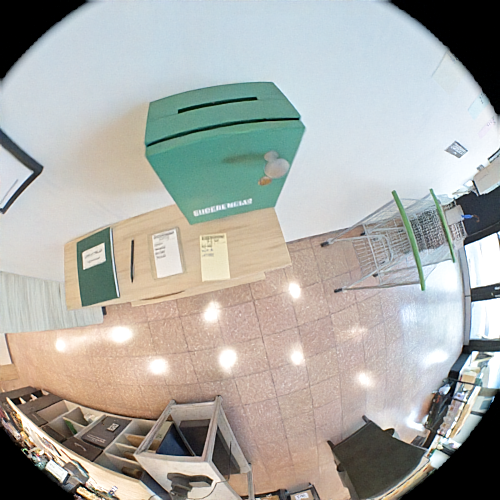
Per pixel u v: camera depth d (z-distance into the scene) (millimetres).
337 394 1243
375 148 401
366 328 1381
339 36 94
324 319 1413
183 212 332
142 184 389
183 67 153
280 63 167
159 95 188
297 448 1090
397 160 464
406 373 1221
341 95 226
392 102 210
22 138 96
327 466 948
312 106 262
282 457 1060
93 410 1052
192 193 279
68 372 1219
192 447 919
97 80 112
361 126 312
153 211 519
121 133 229
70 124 152
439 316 1346
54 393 1088
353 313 1417
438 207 619
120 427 903
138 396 1235
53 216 333
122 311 1420
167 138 280
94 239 482
